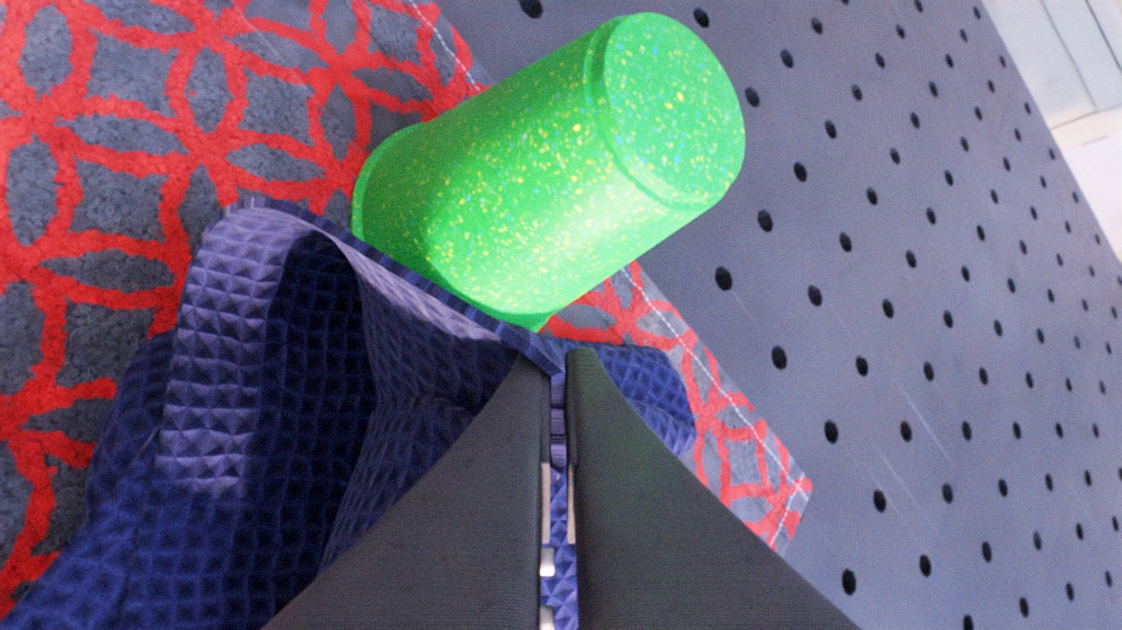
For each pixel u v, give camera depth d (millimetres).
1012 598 424
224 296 169
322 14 233
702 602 70
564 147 159
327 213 219
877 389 387
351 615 68
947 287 462
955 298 466
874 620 341
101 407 174
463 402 143
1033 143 618
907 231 447
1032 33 1468
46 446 166
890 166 453
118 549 154
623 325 282
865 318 396
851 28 462
